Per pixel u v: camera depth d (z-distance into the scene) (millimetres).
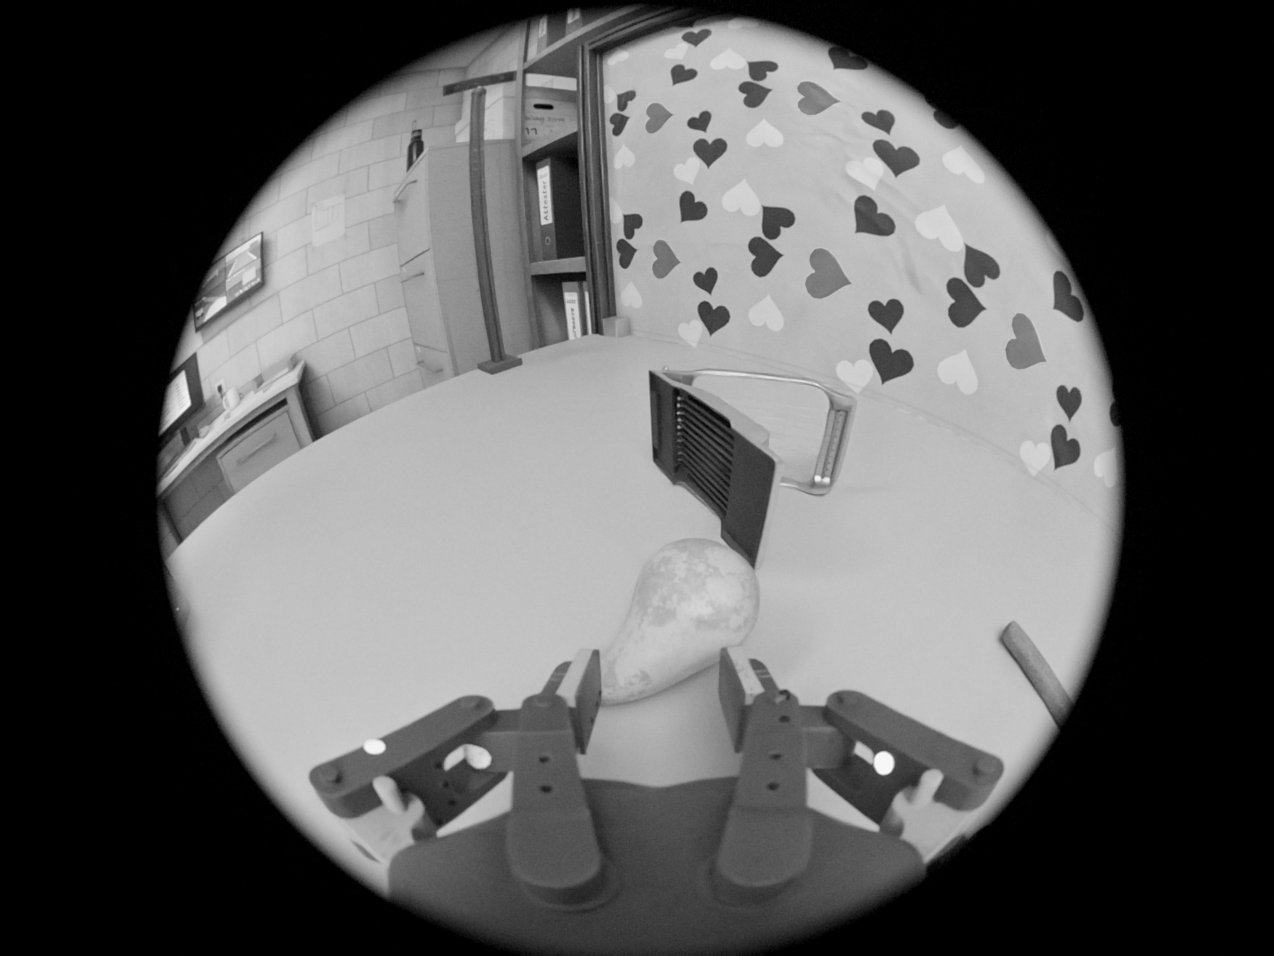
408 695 153
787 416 393
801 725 76
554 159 709
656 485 298
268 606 184
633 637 152
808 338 470
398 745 55
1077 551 170
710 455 246
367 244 1341
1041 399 238
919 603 184
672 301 610
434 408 471
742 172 394
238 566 213
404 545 249
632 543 247
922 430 368
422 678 163
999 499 254
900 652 161
